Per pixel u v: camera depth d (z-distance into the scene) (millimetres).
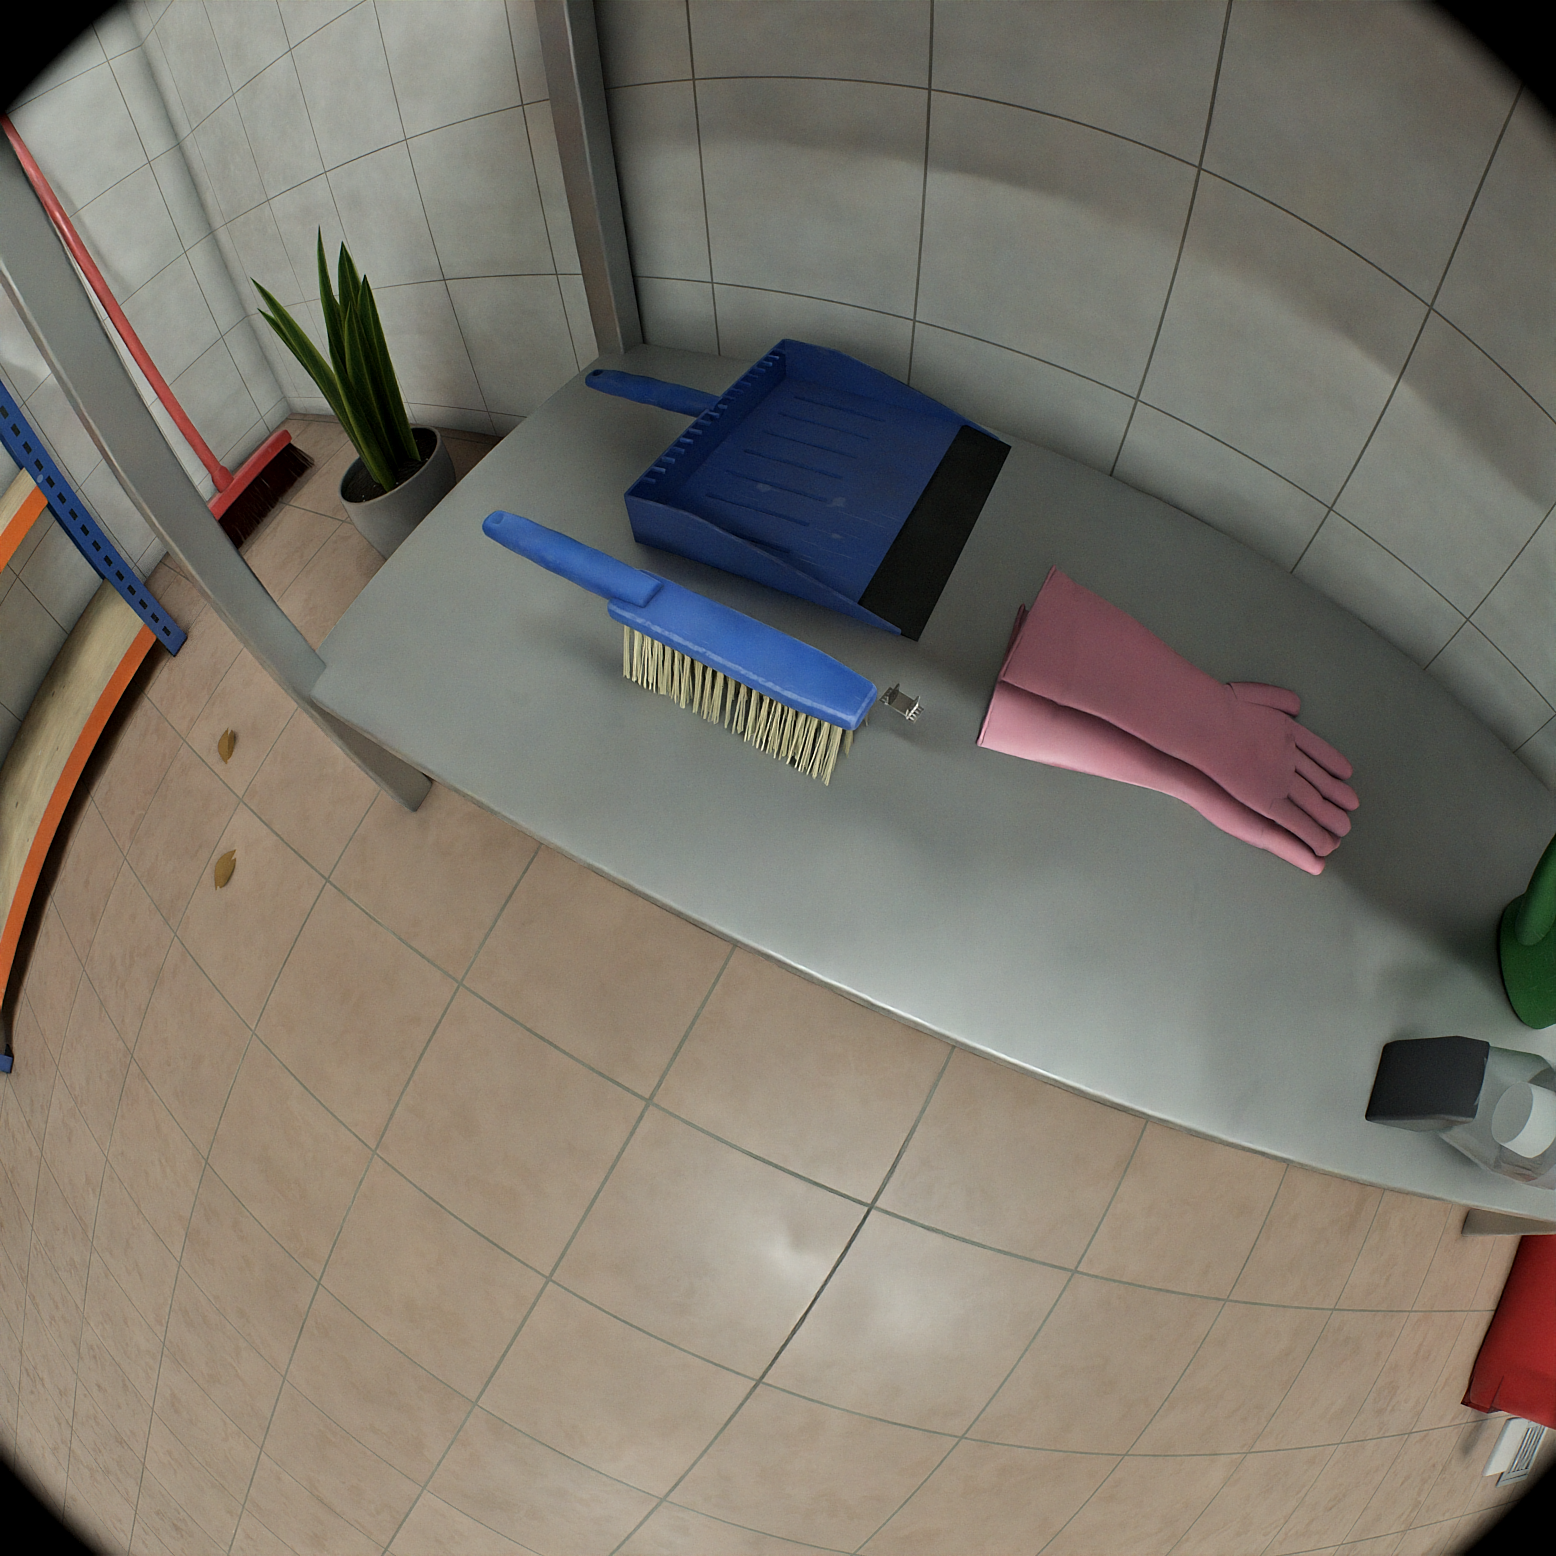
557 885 634
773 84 325
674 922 619
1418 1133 292
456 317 707
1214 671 455
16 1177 396
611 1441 402
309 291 704
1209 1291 436
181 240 511
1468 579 361
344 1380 397
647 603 407
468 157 448
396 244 592
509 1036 577
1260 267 294
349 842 656
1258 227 263
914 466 533
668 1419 418
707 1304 475
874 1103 550
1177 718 421
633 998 591
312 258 630
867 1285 480
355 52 267
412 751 444
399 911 625
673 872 406
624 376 520
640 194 476
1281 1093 329
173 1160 486
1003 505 520
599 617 482
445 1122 542
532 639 477
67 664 696
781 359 569
